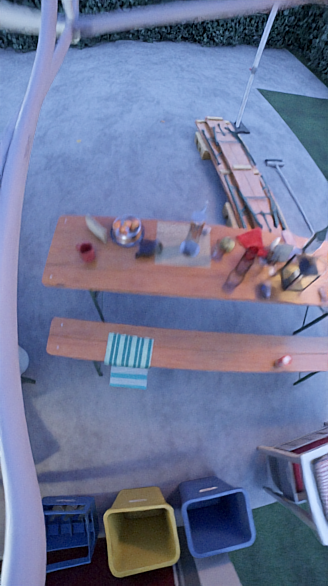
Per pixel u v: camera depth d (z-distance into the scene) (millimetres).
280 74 4729
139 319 2233
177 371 2075
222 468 1762
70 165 2945
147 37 4982
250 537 1138
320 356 1682
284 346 1707
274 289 1542
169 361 1644
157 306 2286
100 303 2273
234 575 1049
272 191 2925
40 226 2569
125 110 3501
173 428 1892
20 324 2157
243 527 1228
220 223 2673
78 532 1485
